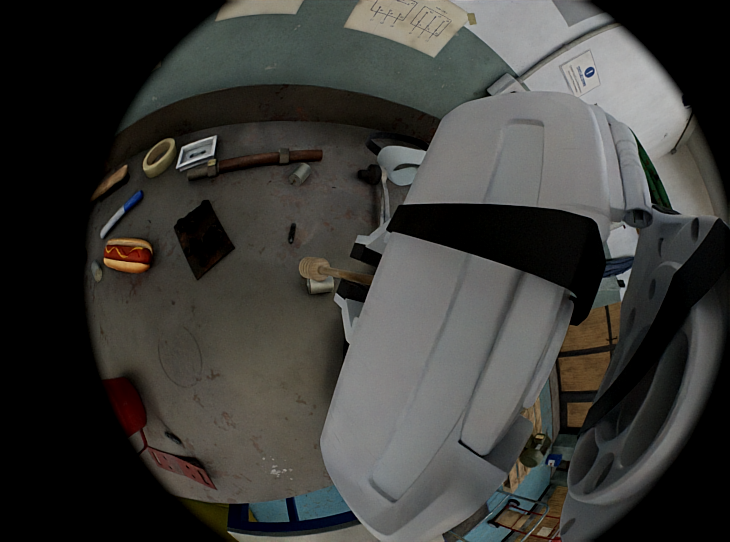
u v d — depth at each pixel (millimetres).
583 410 1958
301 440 173
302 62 185
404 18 144
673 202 629
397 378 54
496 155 53
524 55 222
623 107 280
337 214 296
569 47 136
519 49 206
